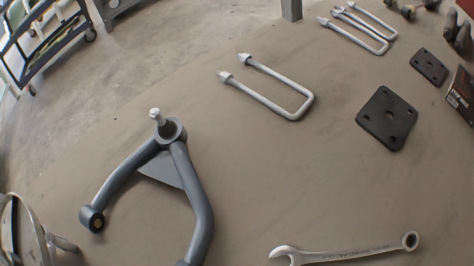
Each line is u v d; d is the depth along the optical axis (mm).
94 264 382
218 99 562
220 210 424
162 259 385
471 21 1051
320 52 602
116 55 1133
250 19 1089
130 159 464
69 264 380
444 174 366
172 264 378
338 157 442
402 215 353
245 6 1171
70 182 503
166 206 442
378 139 440
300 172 440
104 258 390
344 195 401
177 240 403
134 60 1066
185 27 1141
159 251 394
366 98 503
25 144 935
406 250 306
